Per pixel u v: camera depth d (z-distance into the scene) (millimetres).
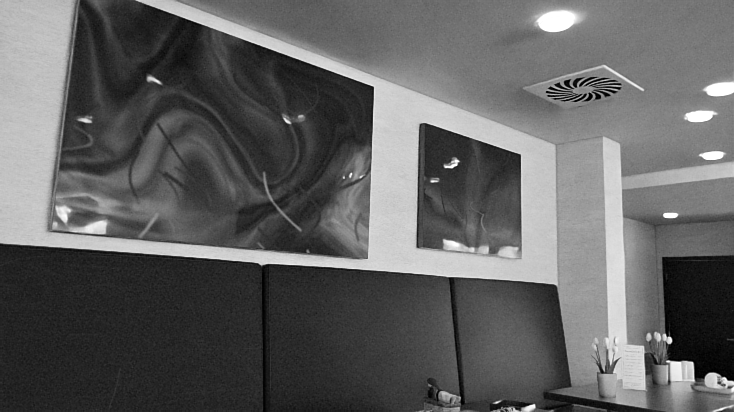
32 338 1993
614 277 4418
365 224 3210
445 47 3011
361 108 3272
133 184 2364
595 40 2870
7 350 1936
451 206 3732
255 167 2764
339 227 3082
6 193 2103
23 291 2009
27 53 2193
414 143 3627
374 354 3025
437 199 3645
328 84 3123
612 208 4505
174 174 2487
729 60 3047
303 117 2987
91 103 2283
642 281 7930
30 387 1956
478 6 2576
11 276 1996
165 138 2475
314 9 2656
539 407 3917
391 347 3118
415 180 3601
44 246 2103
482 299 3763
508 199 4177
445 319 3474
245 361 2520
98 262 2202
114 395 2127
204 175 2581
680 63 3107
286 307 2728
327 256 3076
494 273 4068
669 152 4924
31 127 2179
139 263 2307
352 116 3220
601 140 4511
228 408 2417
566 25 2674
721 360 7527
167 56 2516
